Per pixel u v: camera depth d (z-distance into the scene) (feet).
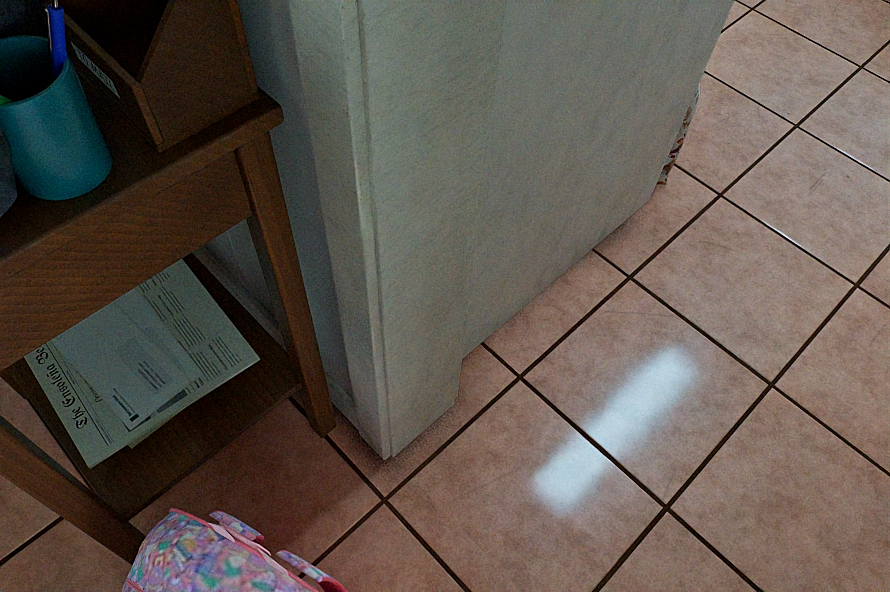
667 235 5.006
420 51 1.850
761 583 3.707
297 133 2.311
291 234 2.585
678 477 4.012
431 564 3.693
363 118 1.889
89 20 2.059
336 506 3.841
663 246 4.955
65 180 1.786
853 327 4.633
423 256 2.638
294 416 4.124
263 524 3.772
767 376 4.401
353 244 2.374
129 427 3.215
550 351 4.444
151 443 3.331
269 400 3.479
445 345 3.439
